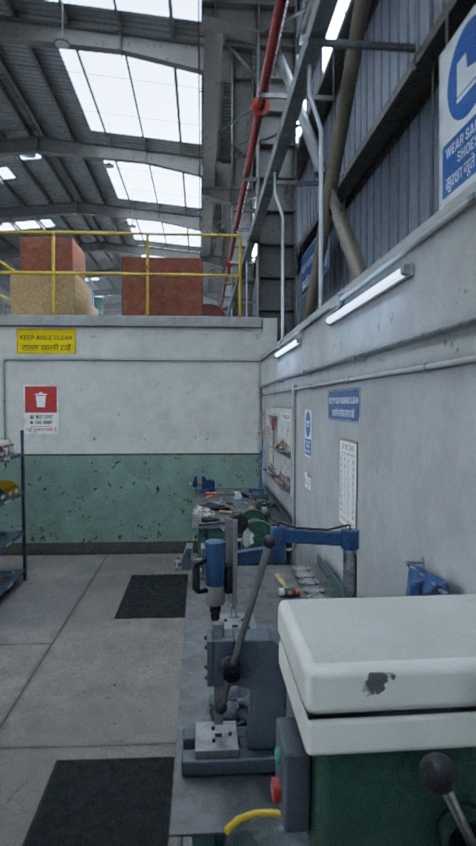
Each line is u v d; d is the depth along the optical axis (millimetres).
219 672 1386
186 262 6917
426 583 1576
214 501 4972
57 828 2294
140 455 6632
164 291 6913
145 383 6600
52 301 6467
